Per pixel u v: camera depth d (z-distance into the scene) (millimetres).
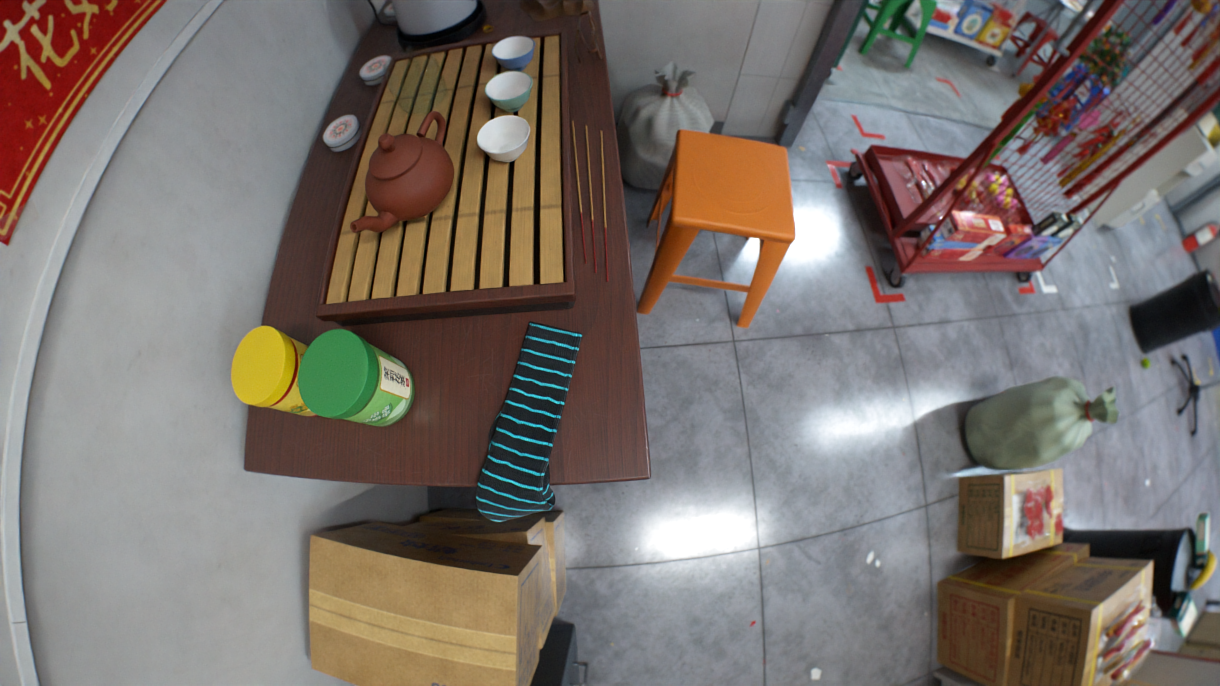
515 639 416
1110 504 863
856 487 1007
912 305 1192
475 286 437
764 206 791
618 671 861
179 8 238
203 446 333
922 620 845
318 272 455
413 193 369
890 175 1224
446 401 400
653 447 1068
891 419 1068
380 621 417
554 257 403
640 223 1300
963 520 922
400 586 435
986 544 797
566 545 984
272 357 313
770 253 836
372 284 441
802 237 1280
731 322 1183
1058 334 1138
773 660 851
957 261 1105
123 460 220
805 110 1232
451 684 390
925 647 811
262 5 375
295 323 432
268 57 419
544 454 369
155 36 220
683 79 991
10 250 110
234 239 406
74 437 169
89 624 124
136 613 179
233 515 356
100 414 202
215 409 361
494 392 403
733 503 1011
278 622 373
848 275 1231
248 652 302
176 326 311
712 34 1007
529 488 359
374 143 469
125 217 236
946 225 980
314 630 404
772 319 1184
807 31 966
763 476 1033
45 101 116
